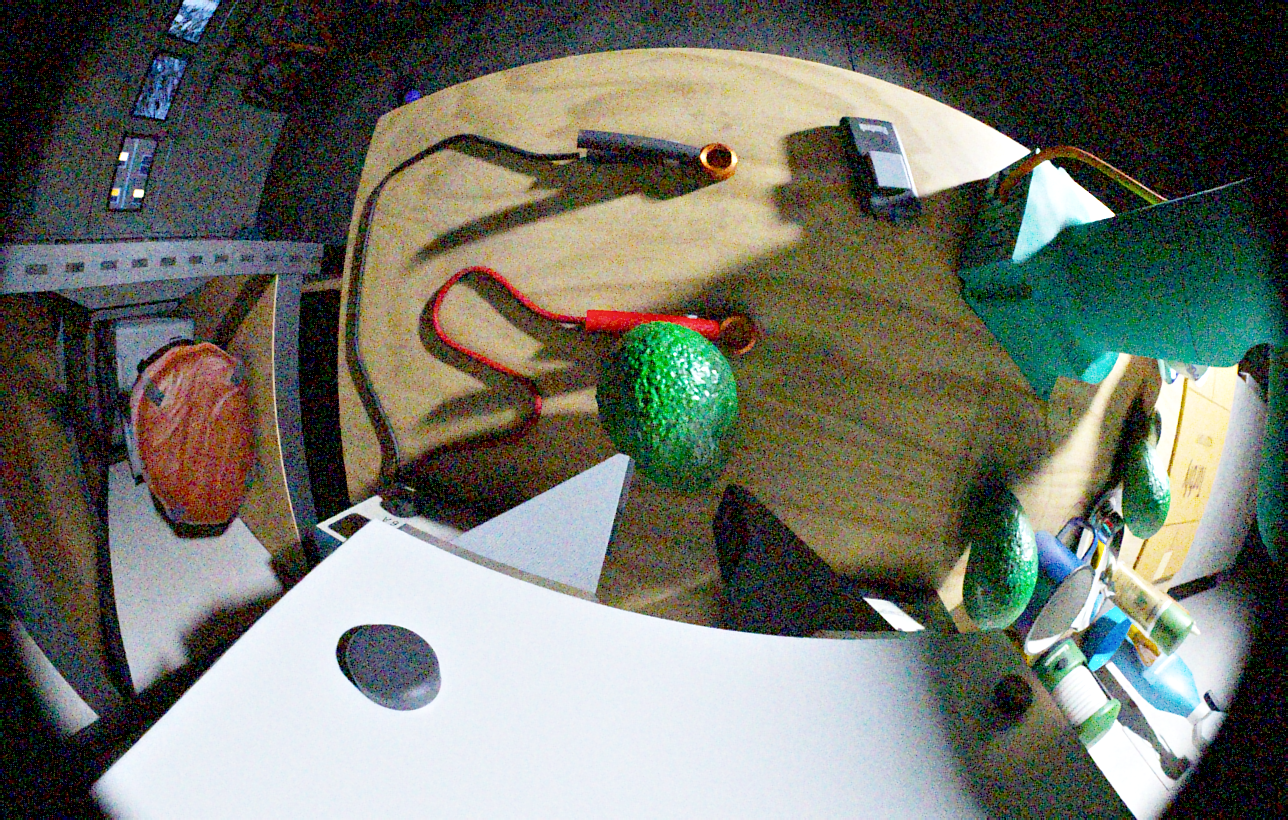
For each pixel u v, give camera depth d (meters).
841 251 0.216
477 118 0.256
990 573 0.161
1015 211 0.122
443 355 0.299
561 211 0.255
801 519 0.253
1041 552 0.168
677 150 0.209
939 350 0.209
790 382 0.240
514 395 0.288
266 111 1.245
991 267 0.149
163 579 0.202
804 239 0.221
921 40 0.650
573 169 0.247
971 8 0.445
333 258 0.373
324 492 0.550
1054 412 0.179
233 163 1.203
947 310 0.202
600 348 0.266
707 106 0.216
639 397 0.175
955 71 0.646
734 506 0.111
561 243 0.260
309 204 1.473
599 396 0.196
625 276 0.253
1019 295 0.135
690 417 0.176
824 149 0.203
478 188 0.267
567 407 0.279
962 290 0.193
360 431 0.344
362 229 0.304
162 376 0.182
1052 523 0.188
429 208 0.281
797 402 0.241
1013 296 0.141
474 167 0.264
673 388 0.173
